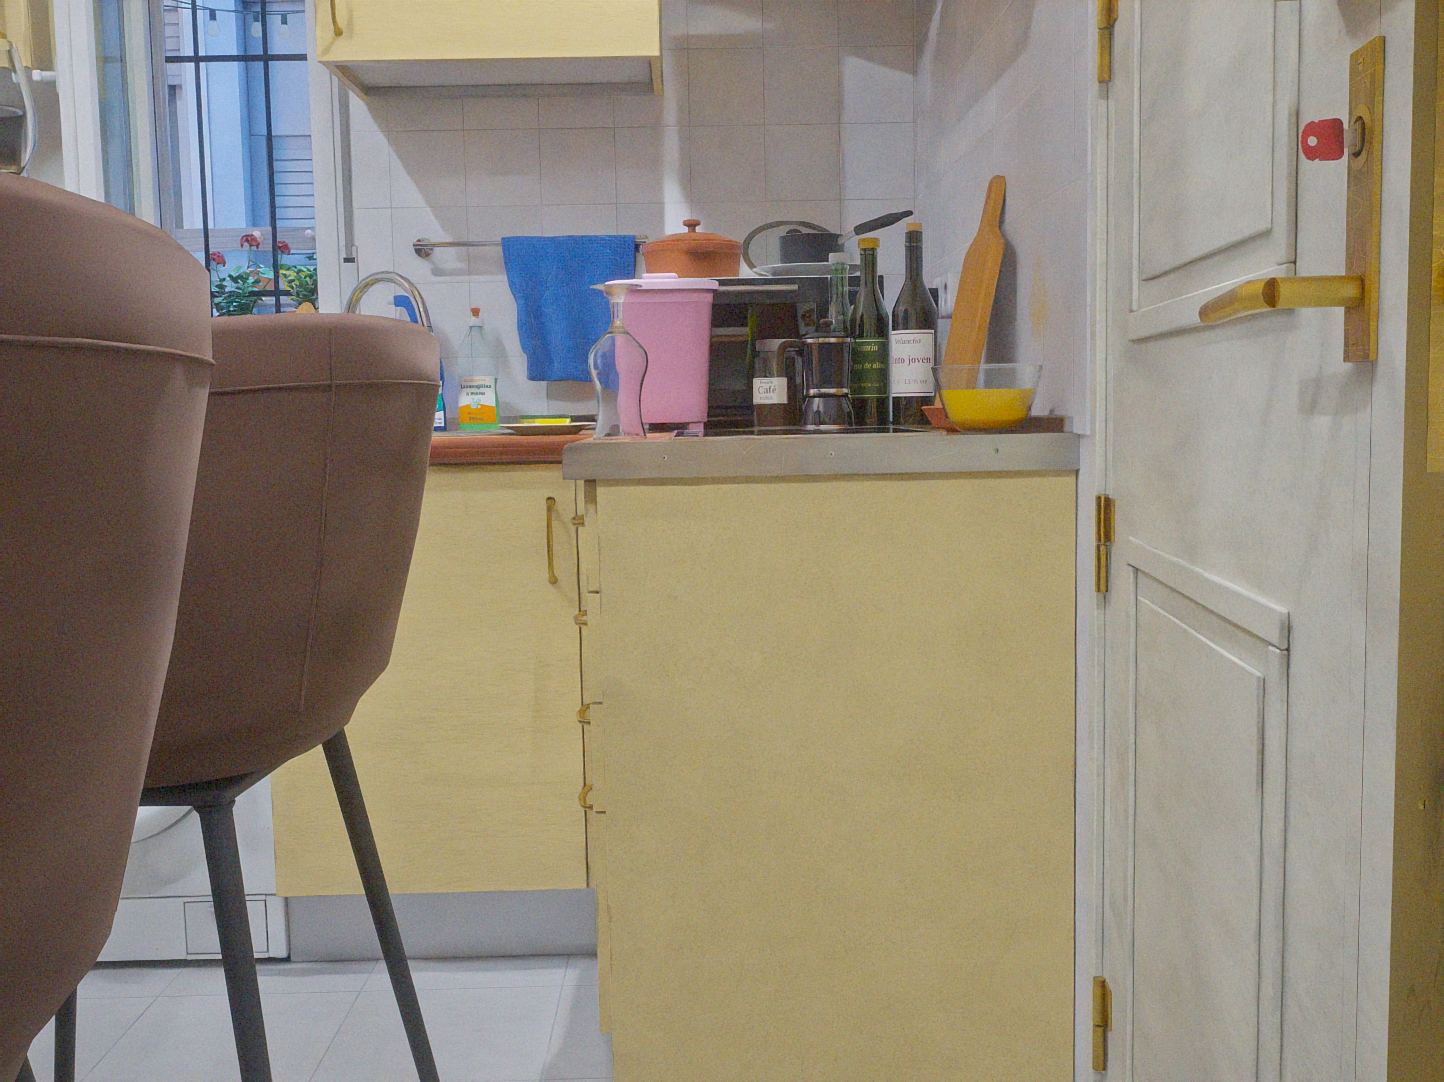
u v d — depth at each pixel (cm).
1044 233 185.7
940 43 258.5
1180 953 126.4
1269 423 99.7
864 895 178.2
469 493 233.1
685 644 174.7
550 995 231.5
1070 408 174.8
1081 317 169.0
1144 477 141.7
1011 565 174.6
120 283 48.4
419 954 247.6
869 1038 180.0
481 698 236.4
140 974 243.6
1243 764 105.5
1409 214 74.7
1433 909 78.1
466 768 237.5
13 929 48.1
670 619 174.4
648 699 175.3
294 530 104.1
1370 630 80.9
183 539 61.9
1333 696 87.2
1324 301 80.6
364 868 138.4
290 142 521.7
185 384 56.8
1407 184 74.8
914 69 286.2
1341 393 85.2
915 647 175.3
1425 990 78.6
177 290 54.9
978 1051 180.5
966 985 179.6
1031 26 190.2
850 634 175.0
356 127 285.1
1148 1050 140.5
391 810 237.9
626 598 174.0
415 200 286.7
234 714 105.1
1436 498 76.0
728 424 292.3
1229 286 107.0
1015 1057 180.7
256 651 104.6
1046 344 186.0
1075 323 171.7
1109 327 159.1
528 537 234.0
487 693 236.3
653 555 173.6
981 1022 180.1
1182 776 124.9
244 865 243.4
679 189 287.5
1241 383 106.6
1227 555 111.1
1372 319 79.1
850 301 254.5
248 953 107.6
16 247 41.9
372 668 120.6
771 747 176.2
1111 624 160.4
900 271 290.0
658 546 173.5
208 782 110.2
